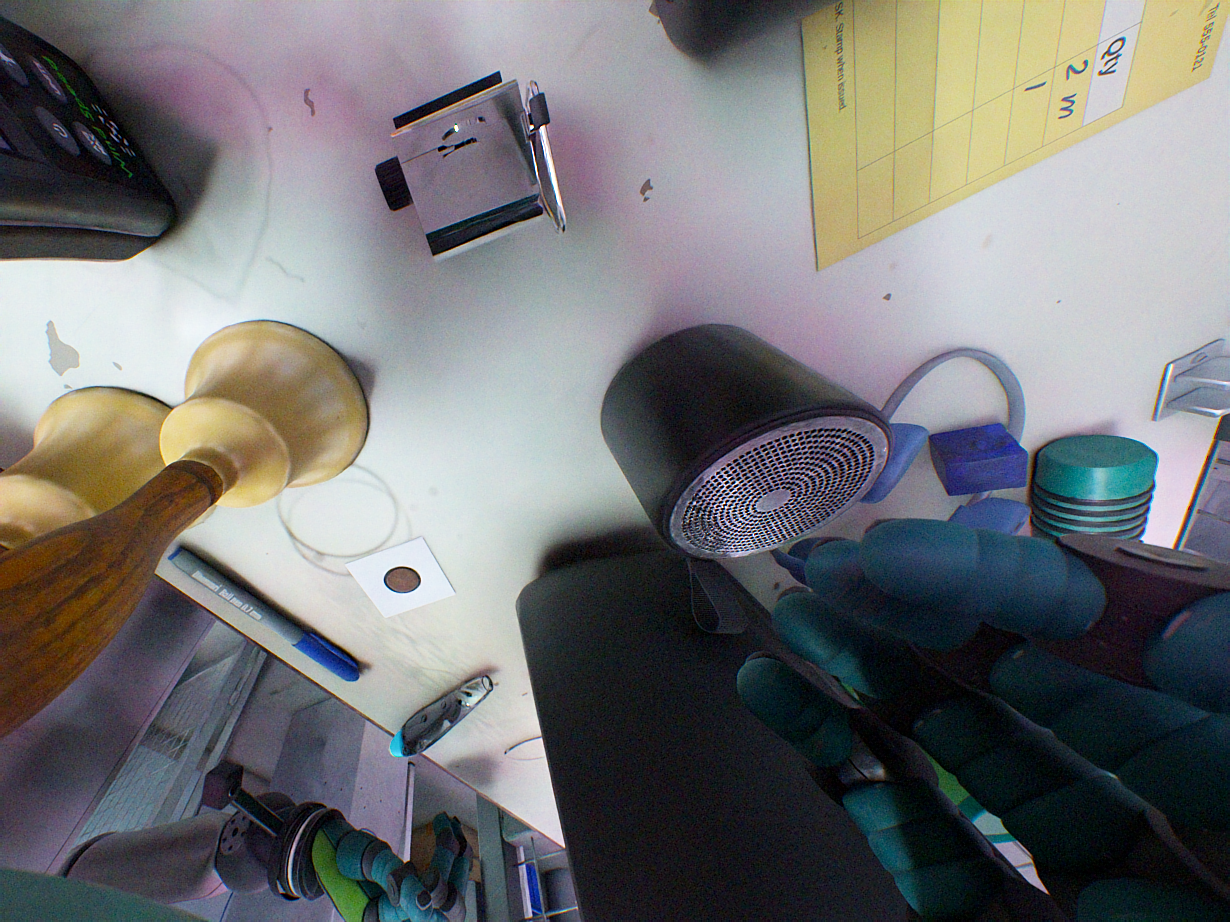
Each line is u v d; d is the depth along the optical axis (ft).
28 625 0.201
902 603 0.196
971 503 0.692
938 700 0.210
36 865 0.985
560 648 0.518
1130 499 0.632
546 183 0.480
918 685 0.216
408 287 0.528
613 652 0.489
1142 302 0.593
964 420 0.676
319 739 5.208
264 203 0.474
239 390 0.444
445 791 7.290
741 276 0.544
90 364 0.552
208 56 0.410
